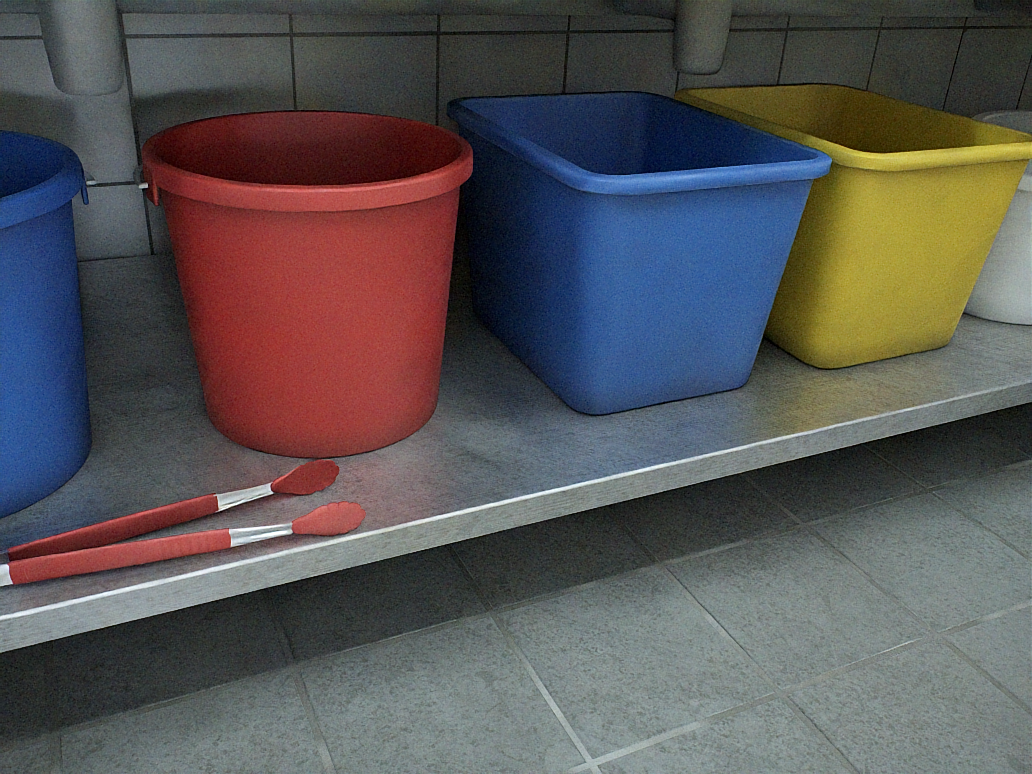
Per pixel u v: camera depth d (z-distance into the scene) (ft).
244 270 2.364
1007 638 3.122
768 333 3.509
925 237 3.173
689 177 2.568
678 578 3.312
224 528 2.238
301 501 2.482
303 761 2.548
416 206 2.405
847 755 2.657
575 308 2.786
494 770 2.552
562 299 2.848
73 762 2.508
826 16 5.042
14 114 3.621
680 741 2.672
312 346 2.467
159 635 2.940
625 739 2.668
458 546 3.411
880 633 3.113
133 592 2.159
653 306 2.806
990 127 3.372
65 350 2.372
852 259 3.093
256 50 3.892
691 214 2.686
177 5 3.553
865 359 3.378
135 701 2.702
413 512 2.464
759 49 4.951
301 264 2.340
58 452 2.430
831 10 4.845
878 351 3.386
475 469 2.661
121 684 2.756
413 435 2.808
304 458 2.667
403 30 4.114
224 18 3.787
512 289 3.182
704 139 3.324
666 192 2.566
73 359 2.425
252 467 2.613
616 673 2.893
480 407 2.980
